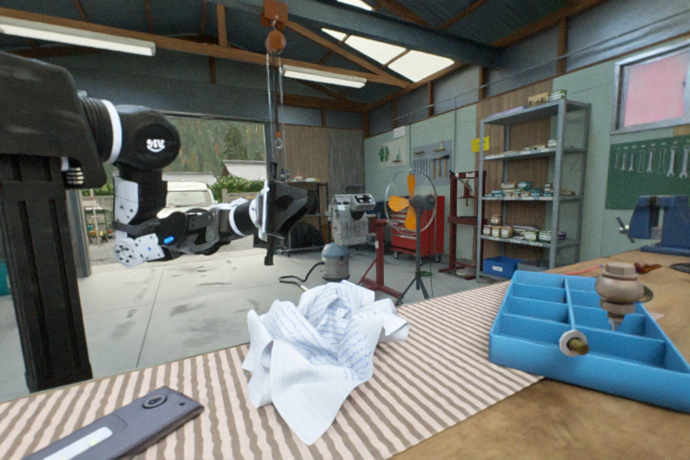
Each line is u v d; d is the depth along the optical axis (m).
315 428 0.234
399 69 4.745
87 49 4.152
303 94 5.666
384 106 5.685
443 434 0.231
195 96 4.523
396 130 5.295
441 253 4.615
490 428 0.235
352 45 4.408
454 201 3.977
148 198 0.566
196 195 7.820
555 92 2.720
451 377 0.298
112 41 3.217
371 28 2.770
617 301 0.211
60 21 3.027
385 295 3.196
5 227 0.413
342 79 4.475
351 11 2.664
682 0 2.306
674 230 0.812
